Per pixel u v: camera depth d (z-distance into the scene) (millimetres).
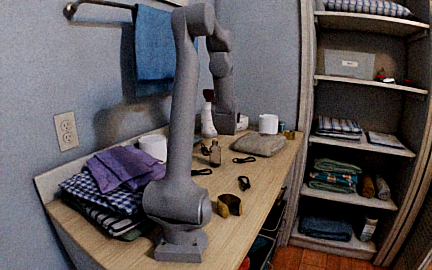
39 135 486
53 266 518
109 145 722
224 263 348
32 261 450
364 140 1085
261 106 1237
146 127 877
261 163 762
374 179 1189
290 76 1101
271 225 1342
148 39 666
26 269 426
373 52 1105
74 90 569
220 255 367
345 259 1186
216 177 671
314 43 1019
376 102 1188
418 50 796
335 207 1533
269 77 1163
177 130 353
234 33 1185
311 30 953
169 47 761
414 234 849
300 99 1093
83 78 589
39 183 465
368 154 1304
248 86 1242
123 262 339
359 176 1371
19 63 396
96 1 469
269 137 907
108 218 398
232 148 884
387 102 1143
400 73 1038
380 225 1161
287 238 1372
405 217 910
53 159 533
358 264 1111
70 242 440
